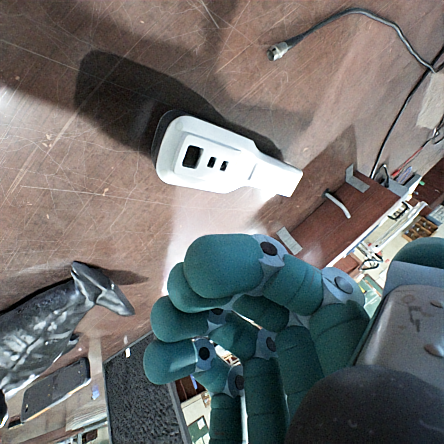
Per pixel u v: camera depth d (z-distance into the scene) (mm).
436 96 391
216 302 71
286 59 186
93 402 868
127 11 111
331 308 53
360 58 224
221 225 330
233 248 58
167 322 69
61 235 202
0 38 91
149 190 224
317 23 171
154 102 163
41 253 203
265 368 71
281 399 62
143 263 303
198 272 54
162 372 65
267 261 60
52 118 132
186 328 71
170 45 138
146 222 253
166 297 77
